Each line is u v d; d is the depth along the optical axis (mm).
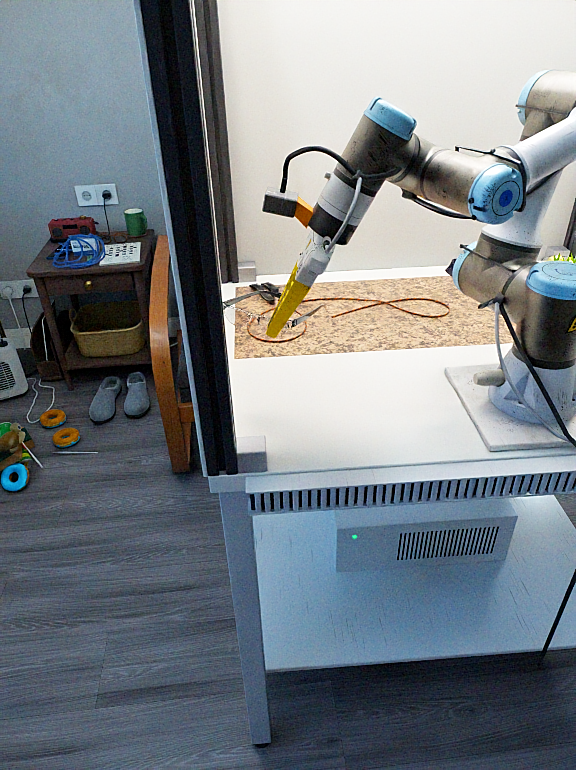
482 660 1355
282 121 1129
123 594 1539
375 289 1223
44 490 1887
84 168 2304
